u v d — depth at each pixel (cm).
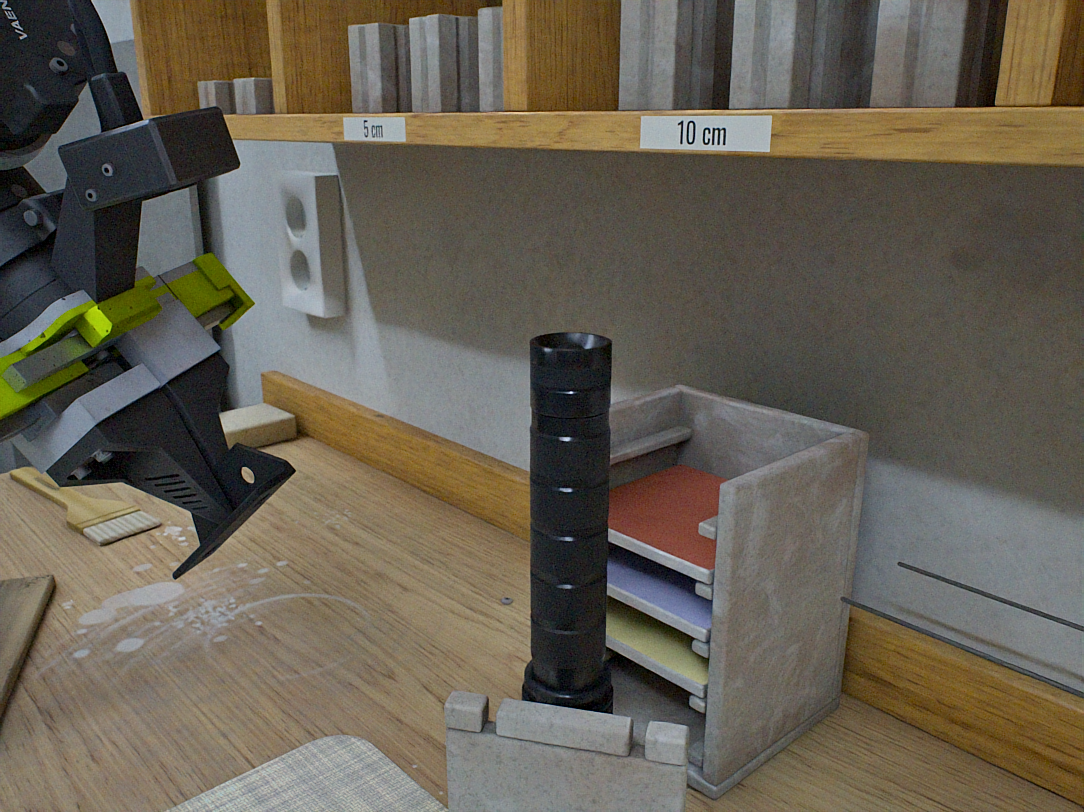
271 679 54.9
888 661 50.8
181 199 105.0
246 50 76.9
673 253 58.4
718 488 52.0
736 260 55.0
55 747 48.9
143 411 36.0
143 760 47.9
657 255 59.4
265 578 66.9
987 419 45.9
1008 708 46.2
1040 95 26.3
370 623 60.9
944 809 44.5
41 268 34.9
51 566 68.8
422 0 62.0
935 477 48.5
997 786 46.0
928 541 49.5
